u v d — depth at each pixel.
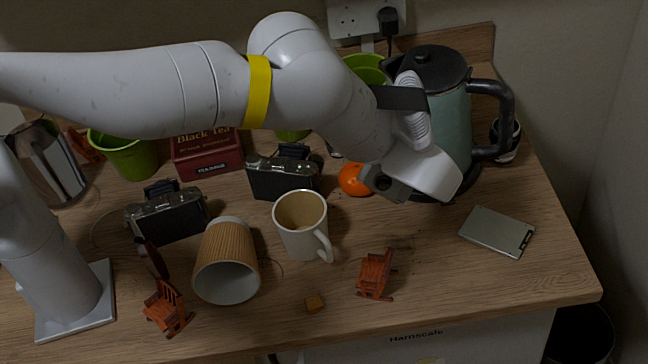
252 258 0.928
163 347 0.926
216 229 0.958
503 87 0.919
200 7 1.132
